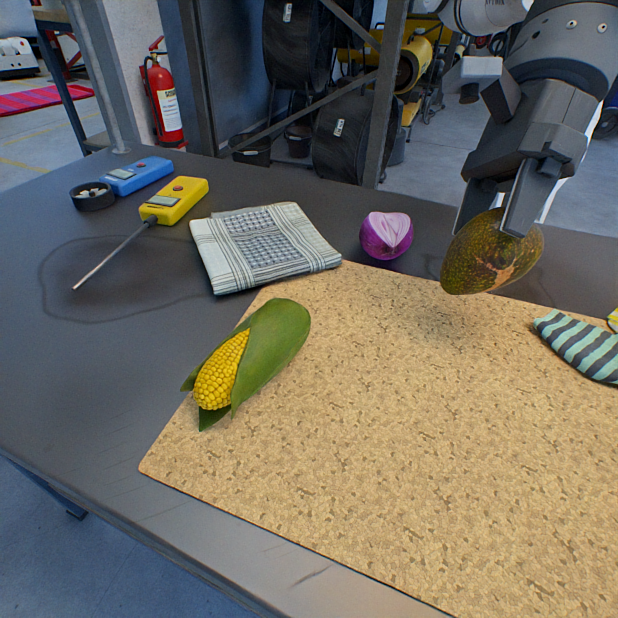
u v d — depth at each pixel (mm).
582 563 252
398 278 478
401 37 1545
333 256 480
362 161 2361
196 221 530
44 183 686
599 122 3112
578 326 408
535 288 470
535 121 299
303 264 466
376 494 283
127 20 1787
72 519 993
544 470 297
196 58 1917
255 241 508
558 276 488
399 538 261
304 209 616
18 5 552
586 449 310
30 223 581
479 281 341
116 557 930
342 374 366
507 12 427
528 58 310
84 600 870
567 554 256
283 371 369
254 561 253
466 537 262
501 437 317
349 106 1980
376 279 476
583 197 2391
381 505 277
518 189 301
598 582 245
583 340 386
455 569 248
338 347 392
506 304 442
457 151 2974
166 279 479
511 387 355
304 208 618
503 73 316
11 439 318
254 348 317
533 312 432
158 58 1859
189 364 378
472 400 345
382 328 412
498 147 328
